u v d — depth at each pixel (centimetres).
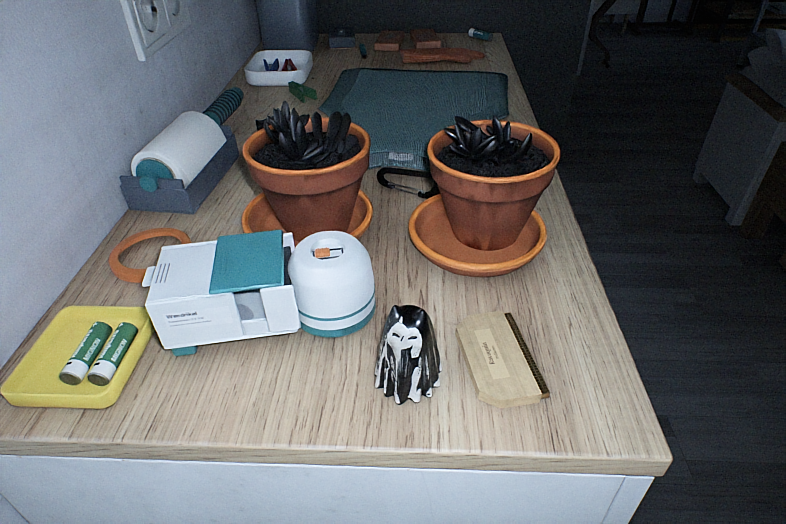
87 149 48.9
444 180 42.3
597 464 32.4
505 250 47.1
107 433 33.8
